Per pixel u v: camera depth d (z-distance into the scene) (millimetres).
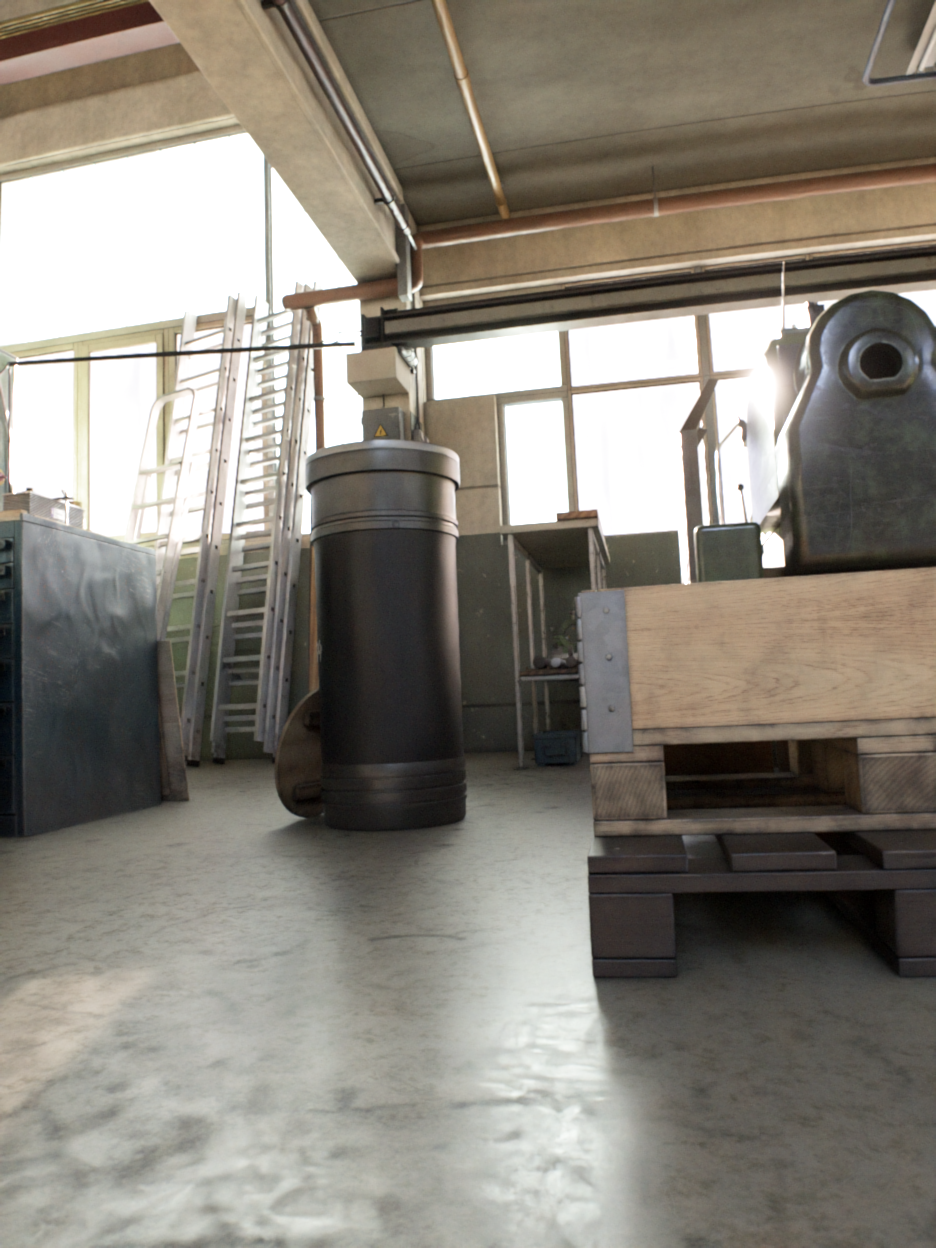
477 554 5418
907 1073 739
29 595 2511
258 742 5616
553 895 1489
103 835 2416
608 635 1211
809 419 2149
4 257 6405
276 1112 728
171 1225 566
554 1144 657
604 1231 543
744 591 1182
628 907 1046
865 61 4216
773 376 2395
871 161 5078
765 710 1166
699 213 5294
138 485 5573
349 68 4161
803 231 5162
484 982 1049
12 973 1145
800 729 1155
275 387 5879
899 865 992
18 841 2351
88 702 2754
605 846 1124
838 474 2126
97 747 2785
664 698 1193
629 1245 527
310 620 5126
